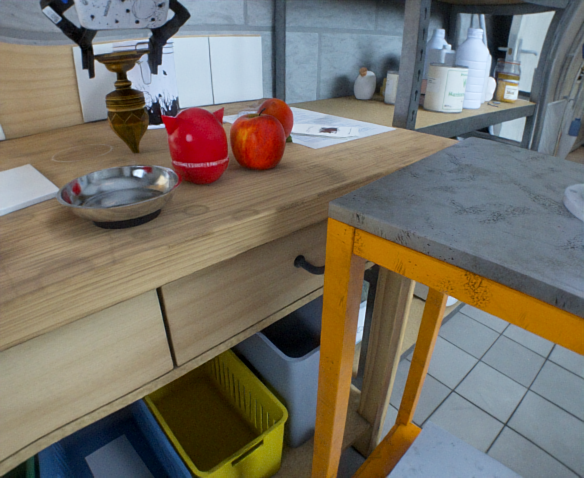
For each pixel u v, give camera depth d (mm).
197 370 1028
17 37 585
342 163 481
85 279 253
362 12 1090
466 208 316
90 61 401
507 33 1804
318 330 916
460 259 259
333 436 473
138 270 278
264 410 791
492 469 646
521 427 1050
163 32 424
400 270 301
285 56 962
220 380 964
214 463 819
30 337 238
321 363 426
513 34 1488
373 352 826
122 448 833
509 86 1132
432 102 930
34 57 594
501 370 1261
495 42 1746
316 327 919
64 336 289
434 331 700
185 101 816
